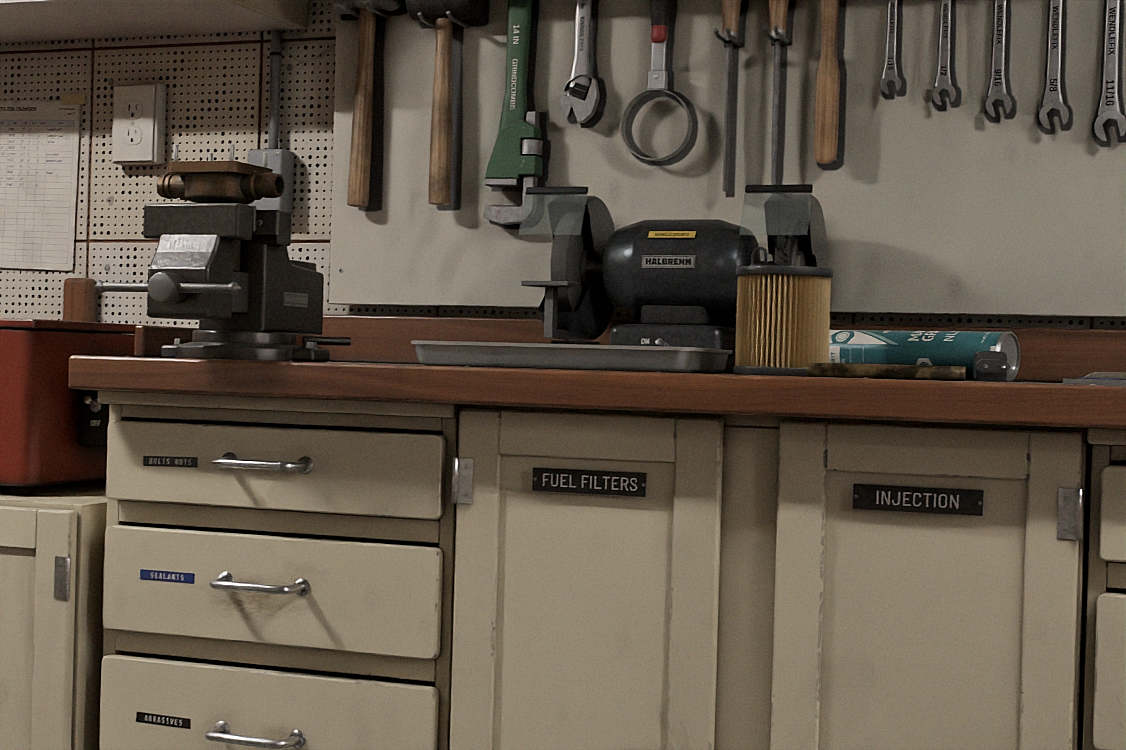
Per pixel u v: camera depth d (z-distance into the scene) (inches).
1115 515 64.97
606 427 72.05
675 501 70.99
